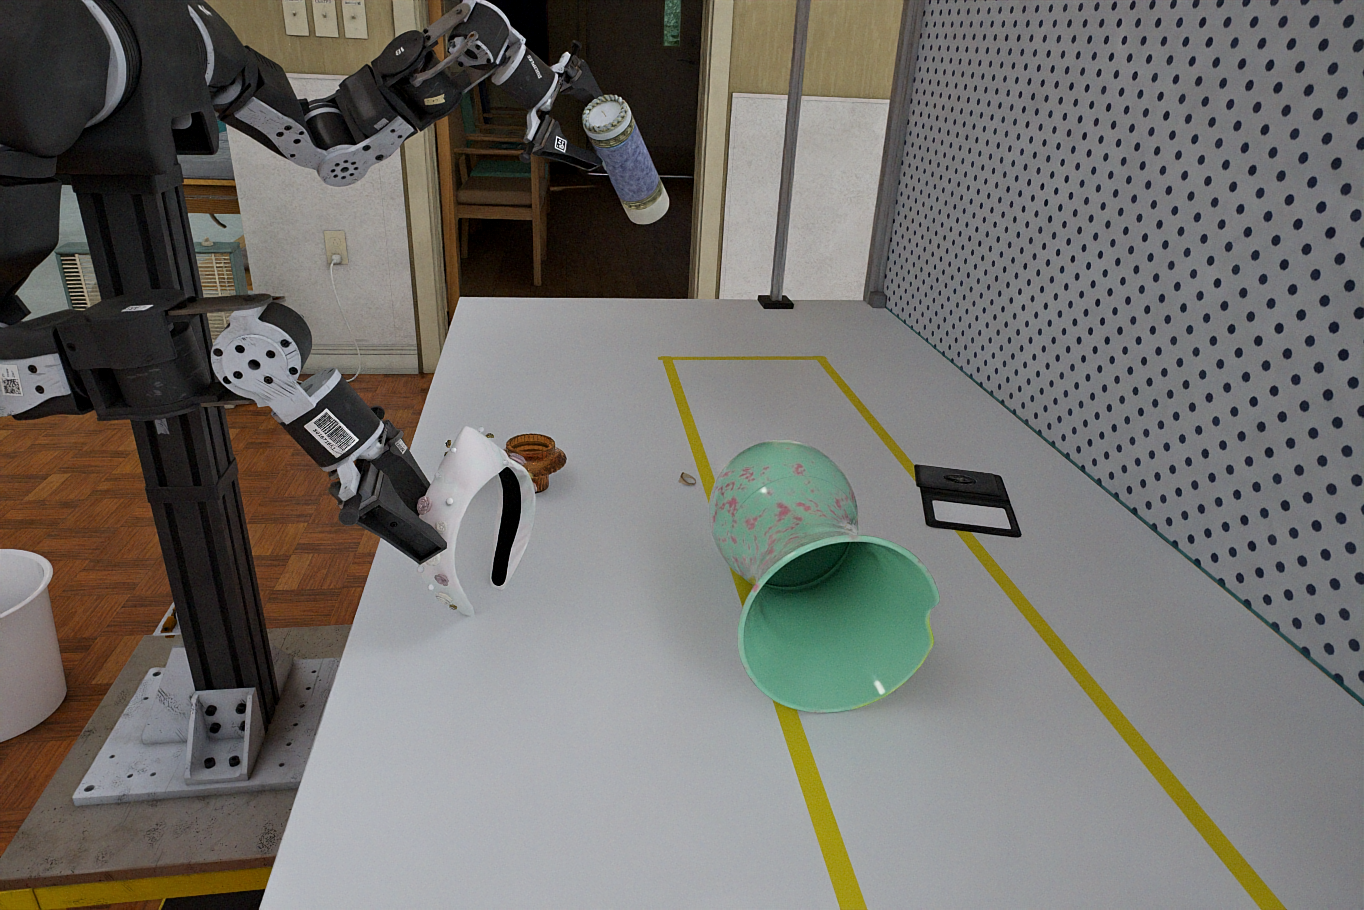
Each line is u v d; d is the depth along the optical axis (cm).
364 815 57.8
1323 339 75.8
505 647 74.1
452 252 329.0
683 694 69.9
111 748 93.8
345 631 115.1
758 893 54.0
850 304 176.7
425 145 297.8
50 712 162.7
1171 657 77.2
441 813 58.3
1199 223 90.1
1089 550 93.3
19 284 64.0
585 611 79.2
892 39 302.0
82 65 57.5
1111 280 104.5
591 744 64.5
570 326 154.9
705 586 83.8
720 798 60.5
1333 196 74.6
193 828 86.3
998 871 56.2
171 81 69.4
